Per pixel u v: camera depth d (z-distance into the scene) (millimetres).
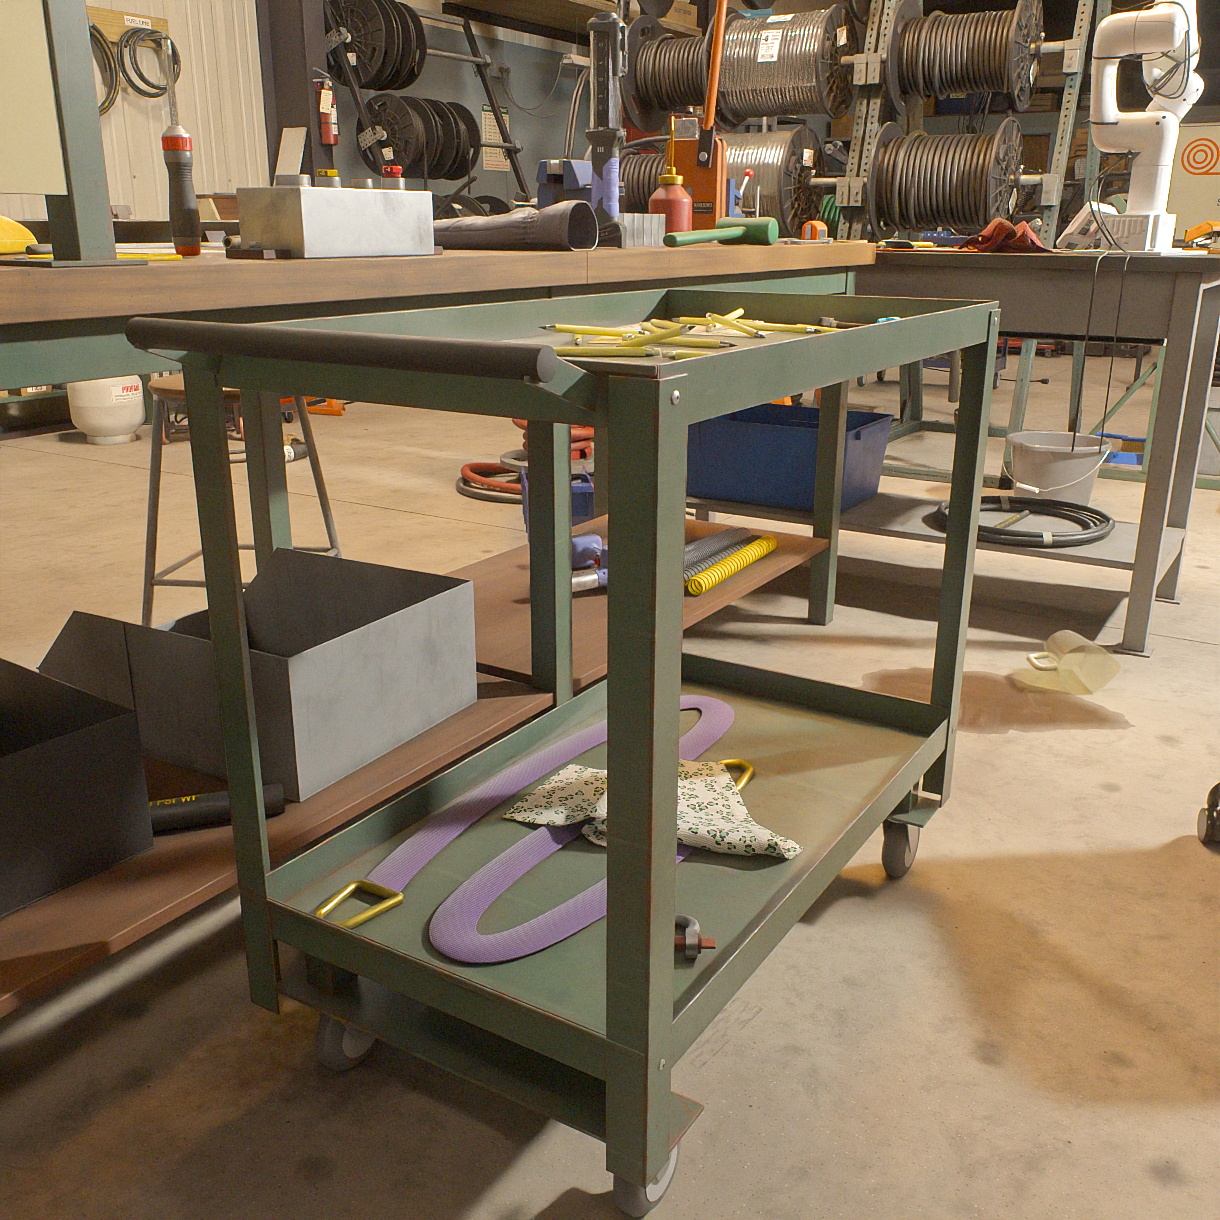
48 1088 1355
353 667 1602
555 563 1851
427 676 1754
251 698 1233
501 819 1510
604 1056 1048
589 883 1365
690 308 1796
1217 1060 1411
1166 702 2473
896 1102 1341
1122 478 4625
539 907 1316
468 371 816
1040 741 2282
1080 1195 1214
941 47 4312
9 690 1548
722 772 1607
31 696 1516
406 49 6580
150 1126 1299
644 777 937
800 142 4655
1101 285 2595
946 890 1769
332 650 1559
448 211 6472
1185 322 2516
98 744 1347
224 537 1126
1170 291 2528
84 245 1058
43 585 3223
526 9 7822
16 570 3360
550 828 1478
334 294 1316
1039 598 3158
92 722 1441
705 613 2349
